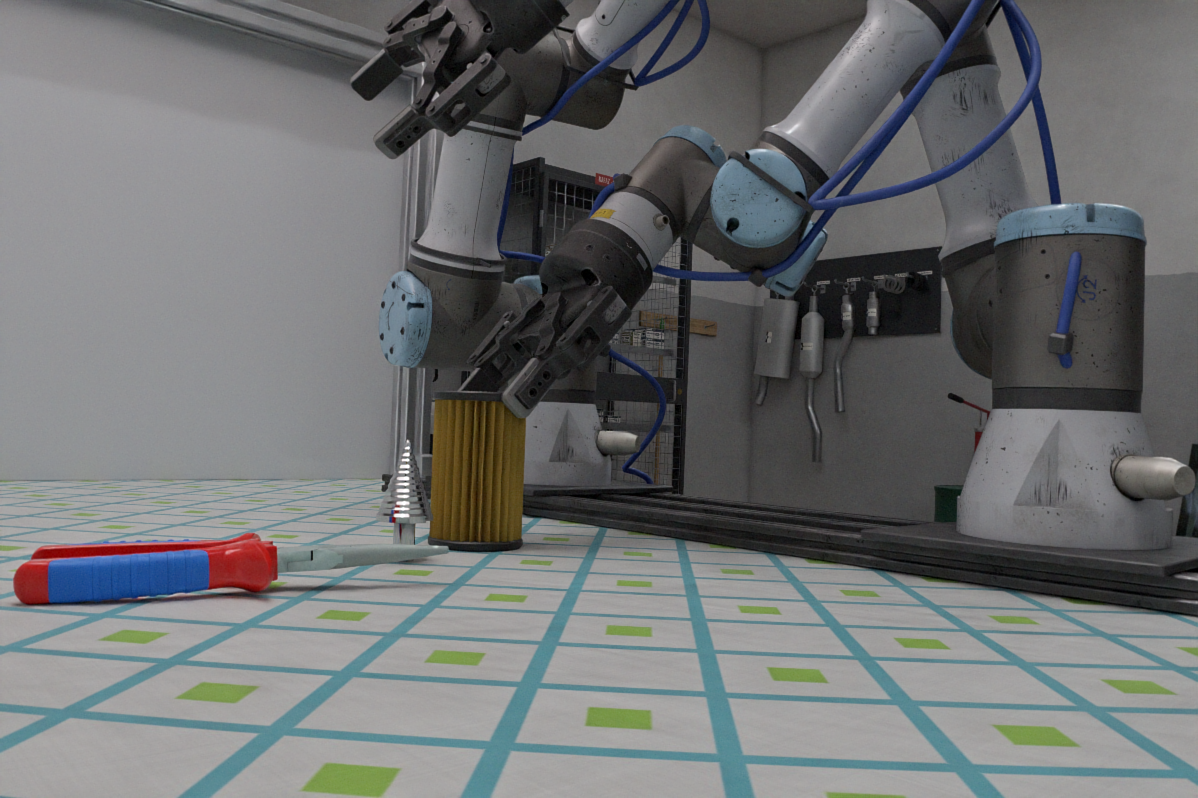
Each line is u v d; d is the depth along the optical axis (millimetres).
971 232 706
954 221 724
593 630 408
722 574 579
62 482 1025
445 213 876
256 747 246
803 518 745
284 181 1221
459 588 495
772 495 5619
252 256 1195
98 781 217
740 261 725
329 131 1261
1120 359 566
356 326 1292
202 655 336
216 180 1163
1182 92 4034
